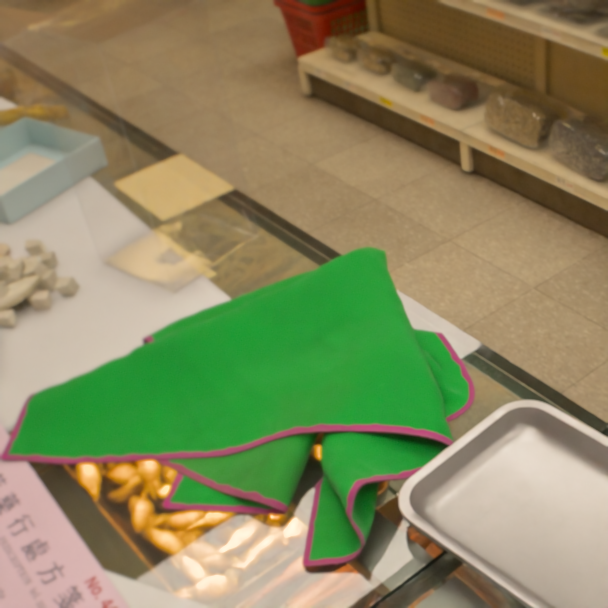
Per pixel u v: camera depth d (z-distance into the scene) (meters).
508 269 2.252
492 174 2.528
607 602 0.417
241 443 0.481
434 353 0.538
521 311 2.133
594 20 2.114
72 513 0.984
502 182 2.516
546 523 0.450
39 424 0.494
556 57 2.534
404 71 2.642
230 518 0.654
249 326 0.534
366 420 0.471
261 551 0.648
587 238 2.348
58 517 0.450
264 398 0.498
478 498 0.462
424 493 0.456
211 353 0.523
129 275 0.606
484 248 2.318
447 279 2.225
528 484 0.468
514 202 2.475
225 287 2.215
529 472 0.474
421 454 0.479
